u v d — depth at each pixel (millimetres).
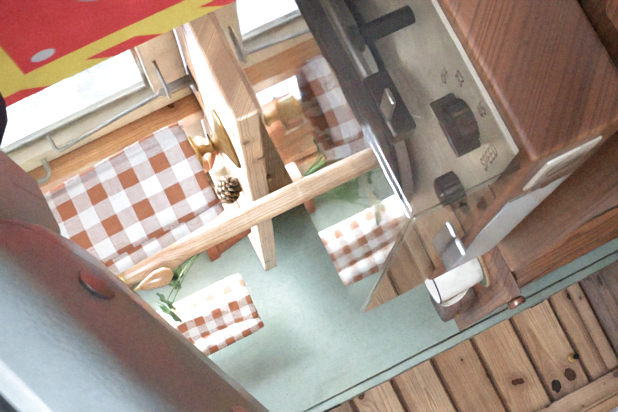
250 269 2111
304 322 2097
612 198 651
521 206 675
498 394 3001
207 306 1879
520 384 2992
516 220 754
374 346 2095
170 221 1019
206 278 2104
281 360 2081
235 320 1903
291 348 2086
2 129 99
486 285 1629
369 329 2101
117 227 998
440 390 2979
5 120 100
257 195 1368
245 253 2116
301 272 2115
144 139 1031
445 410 2969
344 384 2078
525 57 521
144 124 1509
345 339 2095
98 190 995
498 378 2993
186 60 1340
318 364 2083
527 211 729
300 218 2135
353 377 2082
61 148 1353
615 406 3026
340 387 2077
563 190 720
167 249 1135
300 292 2107
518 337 3034
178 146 1007
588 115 517
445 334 2106
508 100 516
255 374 2074
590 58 523
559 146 514
